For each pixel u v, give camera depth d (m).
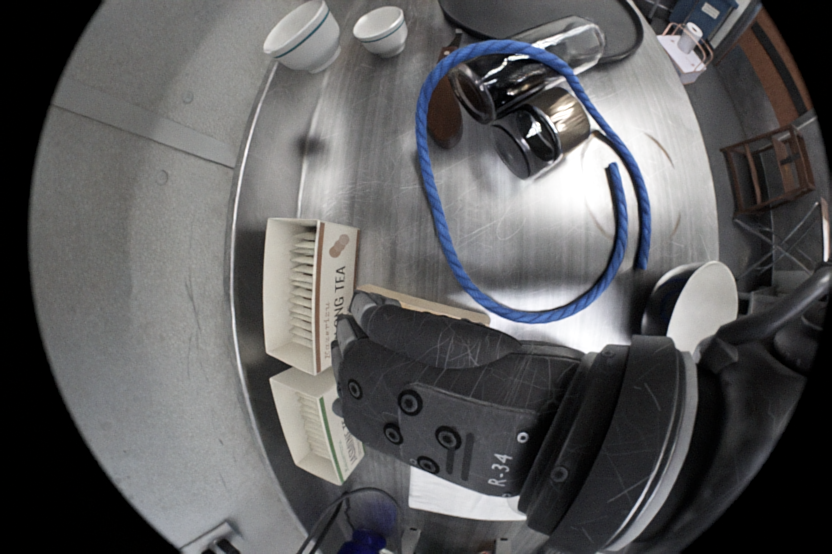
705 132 0.776
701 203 0.165
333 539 0.189
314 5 0.138
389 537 0.208
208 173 0.176
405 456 0.054
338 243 0.221
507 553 0.126
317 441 0.206
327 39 0.151
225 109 0.180
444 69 0.161
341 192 0.274
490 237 0.228
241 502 0.104
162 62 0.081
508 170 0.229
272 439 0.190
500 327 0.218
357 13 0.315
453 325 0.068
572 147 0.175
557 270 0.210
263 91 0.203
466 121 0.244
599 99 0.208
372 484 0.231
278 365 0.236
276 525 0.125
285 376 0.207
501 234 0.226
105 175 0.057
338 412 0.103
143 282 0.102
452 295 0.232
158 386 0.090
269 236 0.210
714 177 0.757
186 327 0.144
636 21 0.179
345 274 0.235
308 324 0.223
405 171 0.256
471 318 0.202
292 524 0.154
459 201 0.239
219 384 0.167
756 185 0.447
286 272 0.235
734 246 0.676
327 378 0.221
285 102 0.239
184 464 0.069
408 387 0.058
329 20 0.140
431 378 0.059
